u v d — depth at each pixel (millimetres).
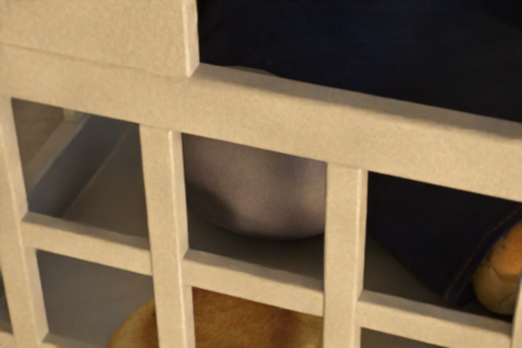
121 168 518
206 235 484
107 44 268
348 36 523
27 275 322
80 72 274
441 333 285
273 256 474
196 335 393
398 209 450
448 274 422
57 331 445
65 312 452
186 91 267
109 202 501
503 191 254
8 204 308
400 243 443
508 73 488
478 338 282
